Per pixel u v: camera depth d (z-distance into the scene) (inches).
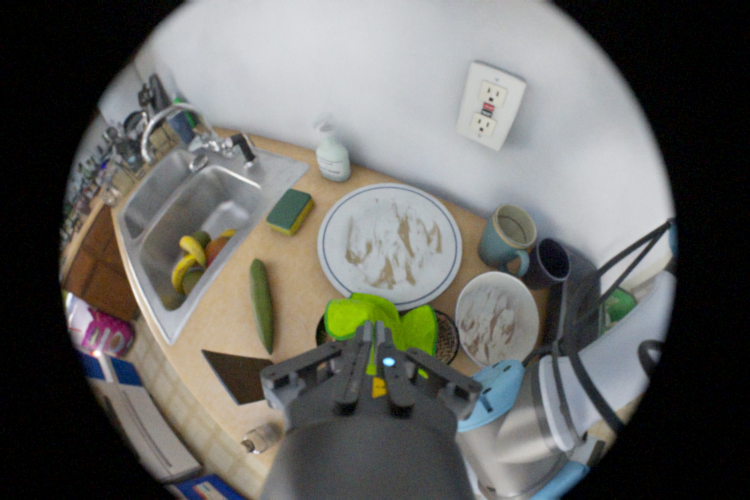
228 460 31.33
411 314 10.31
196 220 25.20
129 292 41.55
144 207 25.92
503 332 12.87
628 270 3.78
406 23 8.06
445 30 7.51
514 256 12.78
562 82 6.09
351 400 3.29
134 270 16.17
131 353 41.49
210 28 11.26
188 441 31.80
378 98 13.76
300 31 10.69
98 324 29.07
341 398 3.32
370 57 11.09
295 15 9.42
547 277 11.43
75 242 20.41
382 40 9.66
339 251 15.50
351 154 20.31
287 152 22.70
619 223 8.73
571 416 3.05
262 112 20.93
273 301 14.90
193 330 13.69
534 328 10.94
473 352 12.18
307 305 14.75
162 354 43.15
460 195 17.26
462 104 10.02
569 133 7.96
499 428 4.45
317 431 2.09
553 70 5.93
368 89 13.44
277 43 12.17
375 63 11.36
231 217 27.73
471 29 6.74
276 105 19.03
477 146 12.85
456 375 4.41
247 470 30.71
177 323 13.78
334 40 10.75
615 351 2.87
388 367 4.47
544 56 5.65
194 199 23.66
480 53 7.71
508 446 3.95
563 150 8.99
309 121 19.10
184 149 26.60
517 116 9.49
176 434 31.99
